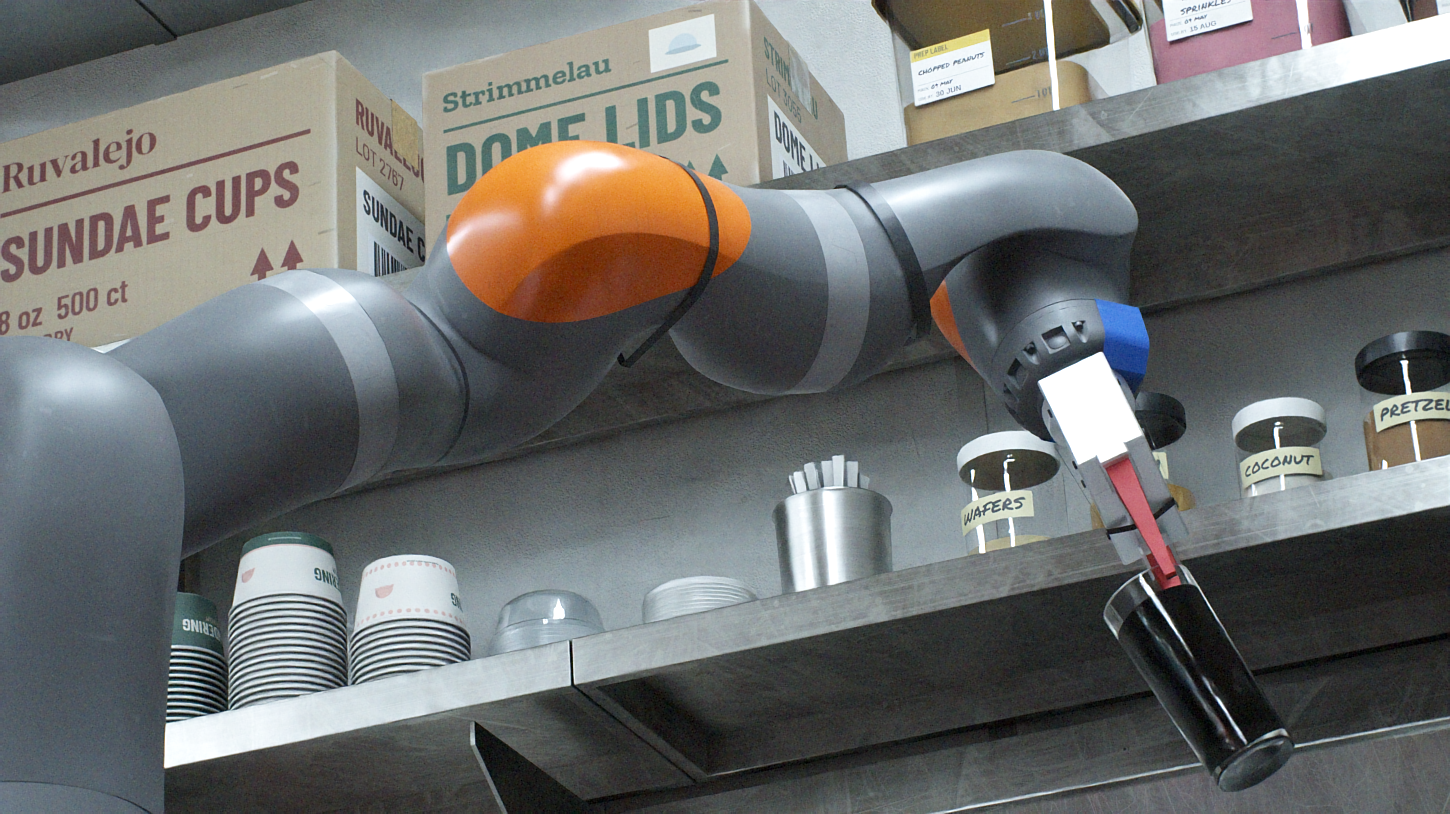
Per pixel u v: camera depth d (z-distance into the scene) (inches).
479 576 136.52
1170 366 129.32
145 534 83.35
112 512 82.83
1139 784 117.74
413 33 146.98
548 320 95.47
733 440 134.69
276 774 130.48
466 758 130.09
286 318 90.42
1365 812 115.53
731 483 134.05
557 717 127.17
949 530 130.11
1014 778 125.23
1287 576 119.80
